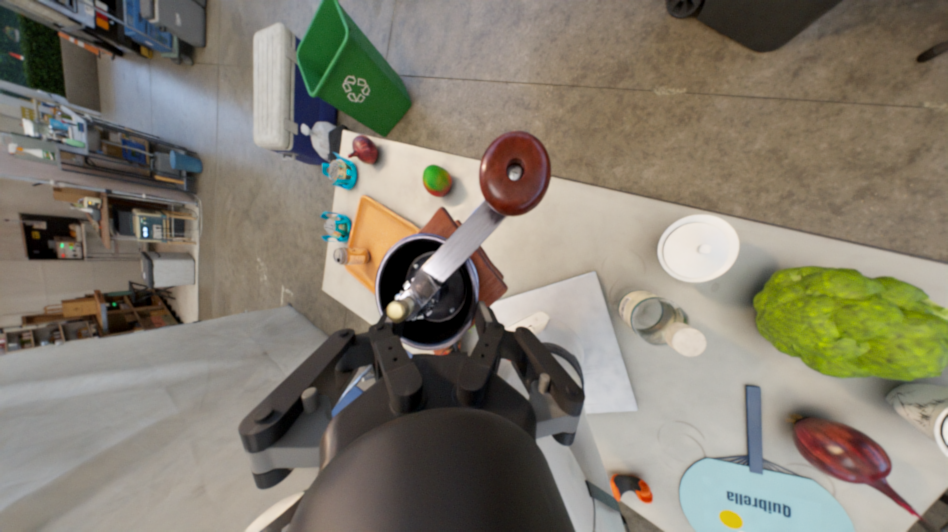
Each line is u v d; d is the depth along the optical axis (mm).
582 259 456
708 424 388
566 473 150
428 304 156
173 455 955
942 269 279
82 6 2870
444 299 200
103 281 4266
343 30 1142
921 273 285
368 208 711
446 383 91
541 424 87
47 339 3264
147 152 3036
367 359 120
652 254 405
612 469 460
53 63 5056
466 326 173
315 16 1057
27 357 1131
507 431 51
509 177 84
